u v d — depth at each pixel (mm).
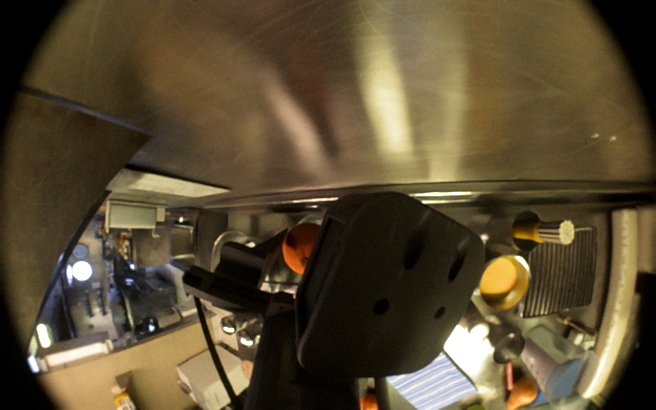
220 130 103
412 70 57
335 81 68
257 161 170
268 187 300
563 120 52
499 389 206
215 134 108
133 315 1518
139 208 423
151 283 2165
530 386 148
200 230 656
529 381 160
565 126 55
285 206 418
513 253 255
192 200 433
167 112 72
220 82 61
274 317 81
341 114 95
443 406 245
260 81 65
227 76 58
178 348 1233
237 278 93
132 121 68
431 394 266
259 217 500
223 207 434
